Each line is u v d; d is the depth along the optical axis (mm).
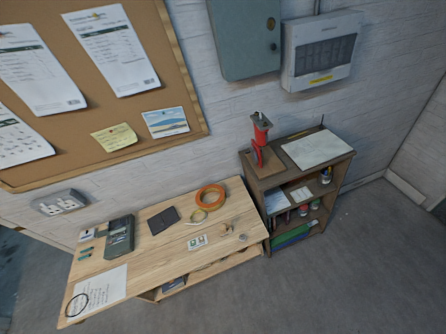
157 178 936
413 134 1583
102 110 646
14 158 635
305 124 1077
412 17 880
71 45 517
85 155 723
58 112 591
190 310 1355
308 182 1208
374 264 1455
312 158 912
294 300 1344
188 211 990
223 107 818
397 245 1534
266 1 572
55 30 489
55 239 948
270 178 865
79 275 817
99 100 624
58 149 674
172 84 675
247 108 866
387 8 803
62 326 700
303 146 976
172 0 542
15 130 592
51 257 1710
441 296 1290
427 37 991
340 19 662
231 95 796
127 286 772
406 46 979
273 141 1041
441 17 941
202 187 1037
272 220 1208
